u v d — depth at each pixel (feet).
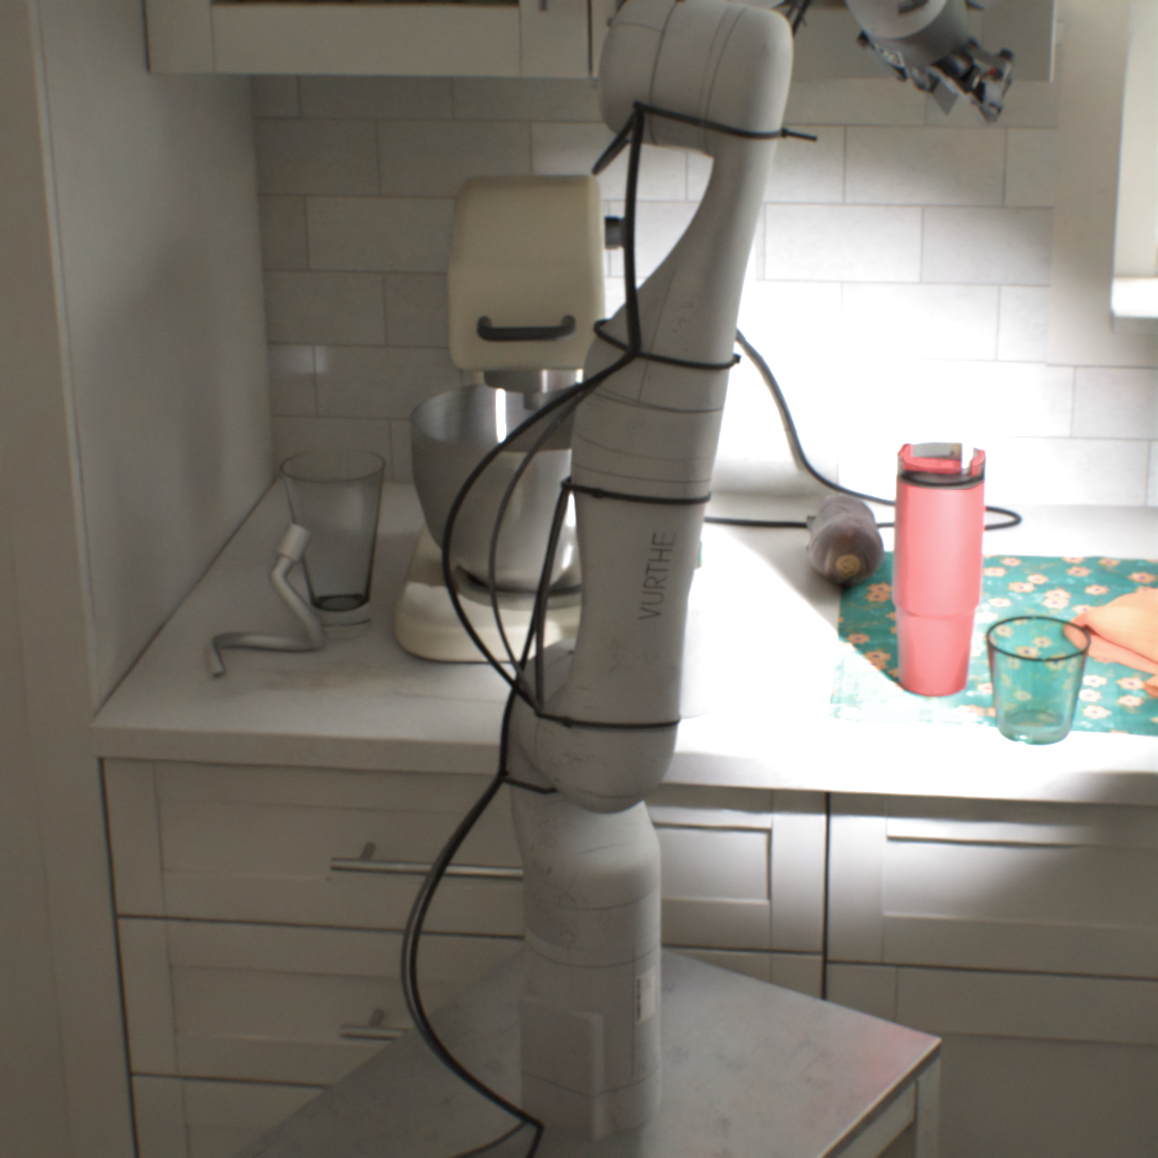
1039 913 6.719
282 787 6.866
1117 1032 6.791
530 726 5.389
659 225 8.159
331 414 8.541
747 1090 5.835
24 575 6.743
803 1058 5.959
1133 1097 6.877
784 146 8.014
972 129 7.916
